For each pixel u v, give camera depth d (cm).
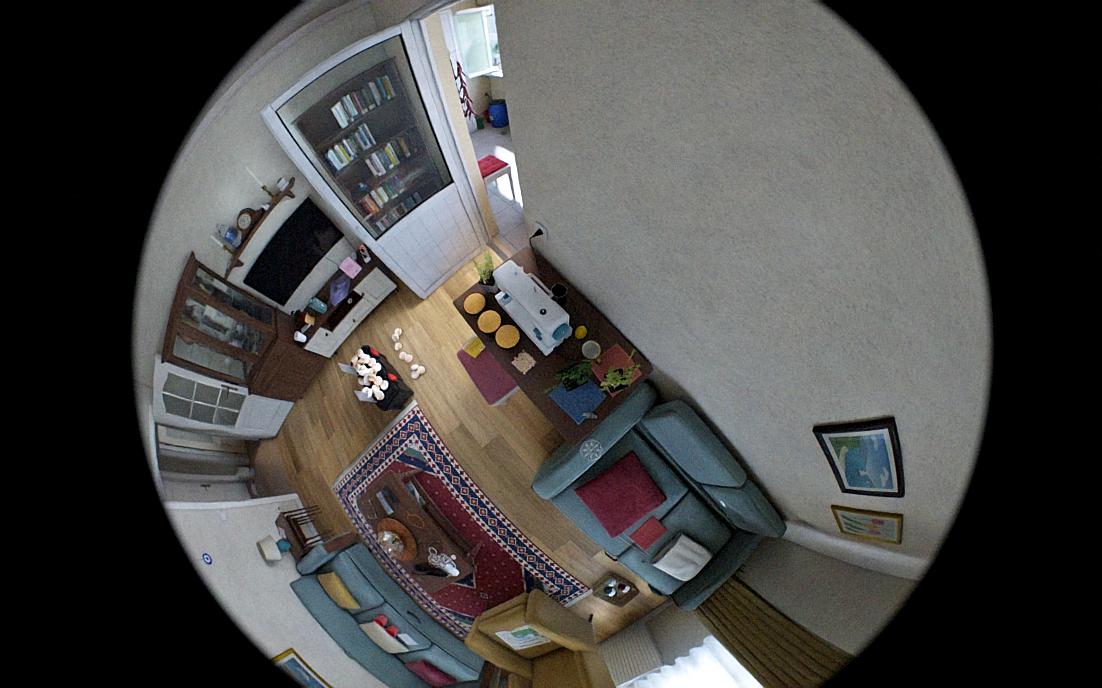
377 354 172.9
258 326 98.0
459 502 162.4
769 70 10.6
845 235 19.4
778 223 30.7
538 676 64.0
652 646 82.0
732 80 16.8
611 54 25.5
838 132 9.5
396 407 172.7
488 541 153.1
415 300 212.4
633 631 109.2
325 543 96.3
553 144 61.4
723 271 50.6
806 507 63.5
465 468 171.7
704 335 72.8
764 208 31.2
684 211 47.9
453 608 126.3
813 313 34.1
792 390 50.2
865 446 27.6
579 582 142.2
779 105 14.5
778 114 15.9
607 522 114.1
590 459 119.2
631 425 125.3
